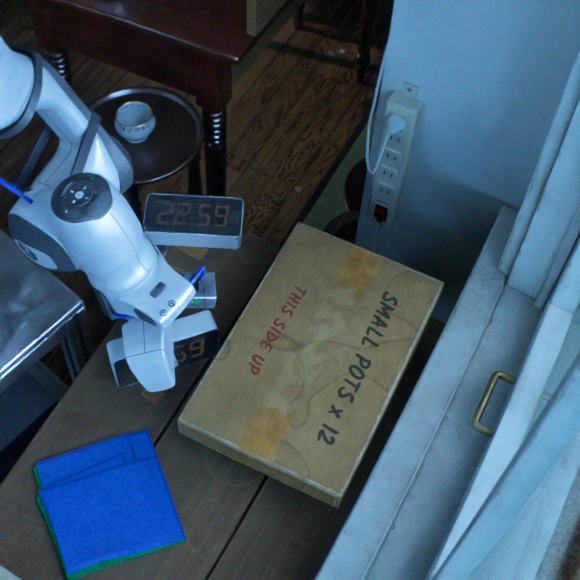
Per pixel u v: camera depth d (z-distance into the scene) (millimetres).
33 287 1398
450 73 1249
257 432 1120
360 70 2396
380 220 1545
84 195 997
